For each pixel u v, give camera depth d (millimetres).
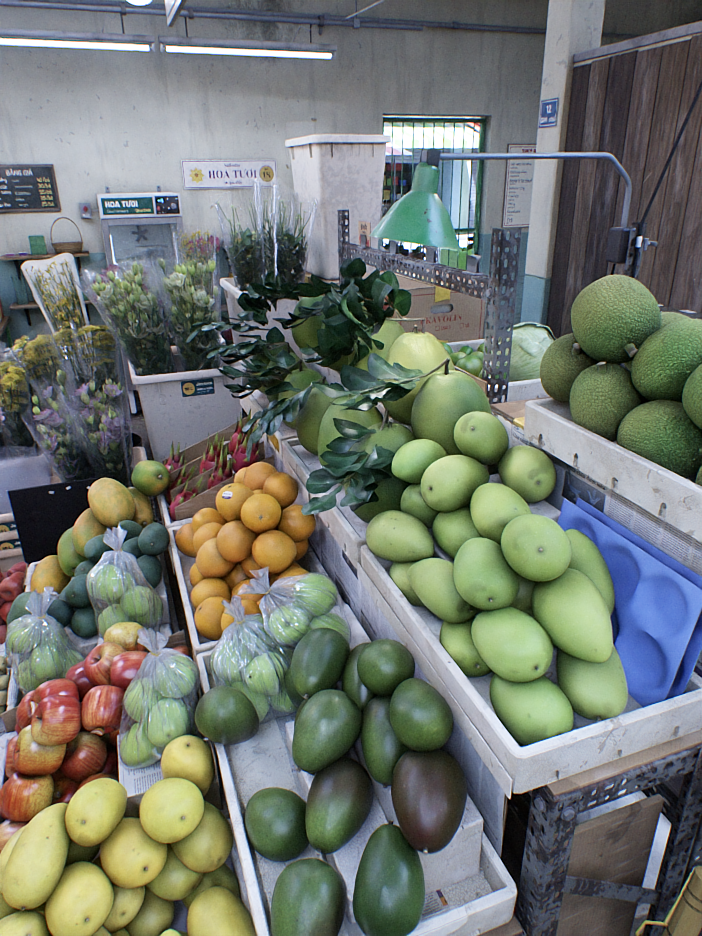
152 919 1038
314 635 1098
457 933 865
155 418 2443
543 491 1078
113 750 1330
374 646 996
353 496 1179
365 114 5736
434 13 5622
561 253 3598
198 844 1014
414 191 1171
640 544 942
